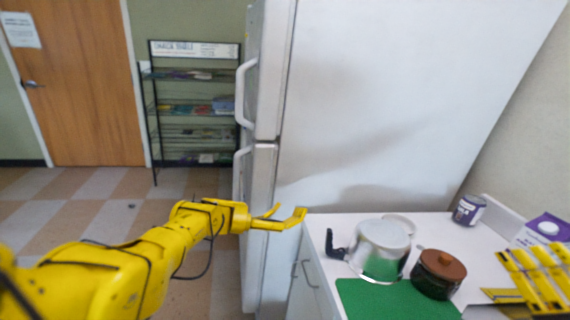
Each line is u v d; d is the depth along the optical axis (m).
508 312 0.598
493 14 0.708
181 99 2.460
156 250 0.440
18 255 1.714
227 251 1.805
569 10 0.747
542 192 0.795
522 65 0.783
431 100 0.817
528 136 0.831
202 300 1.475
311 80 0.761
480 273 0.743
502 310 0.593
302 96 0.783
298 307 1.040
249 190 1.018
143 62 2.304
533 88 0.821
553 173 0.770
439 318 0.617
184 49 2.245
